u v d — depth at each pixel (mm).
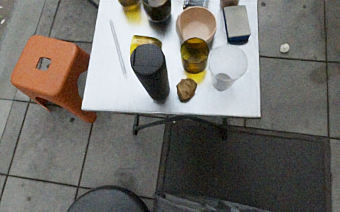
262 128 1162
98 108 680
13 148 1262
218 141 1165
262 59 1255
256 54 676
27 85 975
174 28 725
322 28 1268
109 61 717
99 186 1165
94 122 1254
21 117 1304
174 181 1135
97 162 1197
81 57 1031
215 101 652
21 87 982
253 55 676
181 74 683
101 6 773
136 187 1146
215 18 659
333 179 1070
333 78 1191
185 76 680
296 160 1106
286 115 1166
